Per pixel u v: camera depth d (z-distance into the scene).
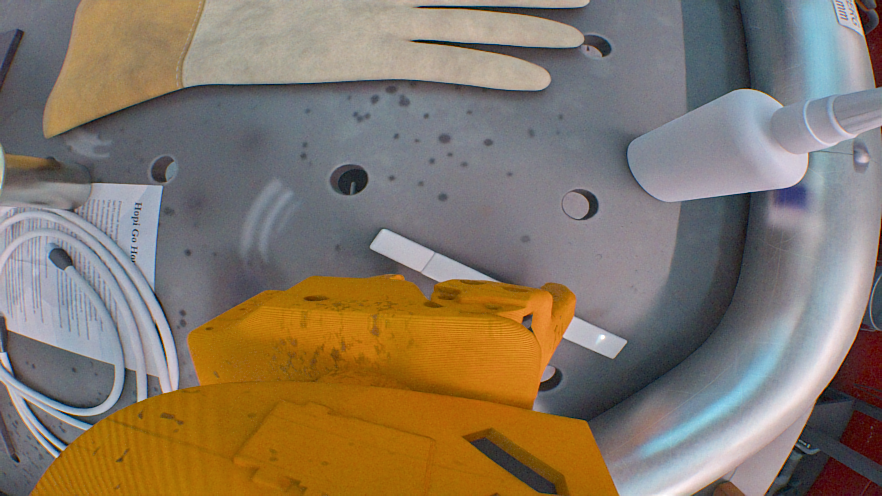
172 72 0.141
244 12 0.142
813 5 0.103
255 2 0.142
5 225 0.151
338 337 0.059
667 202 0.164
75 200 0.148
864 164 0.104
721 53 0.158
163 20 0.138
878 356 0.931
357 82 0.157
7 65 0.144
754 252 0.143
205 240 0.161
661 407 0.134
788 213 0.126
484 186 0.162
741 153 0.092
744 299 0.144
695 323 0.170
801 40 0.111
